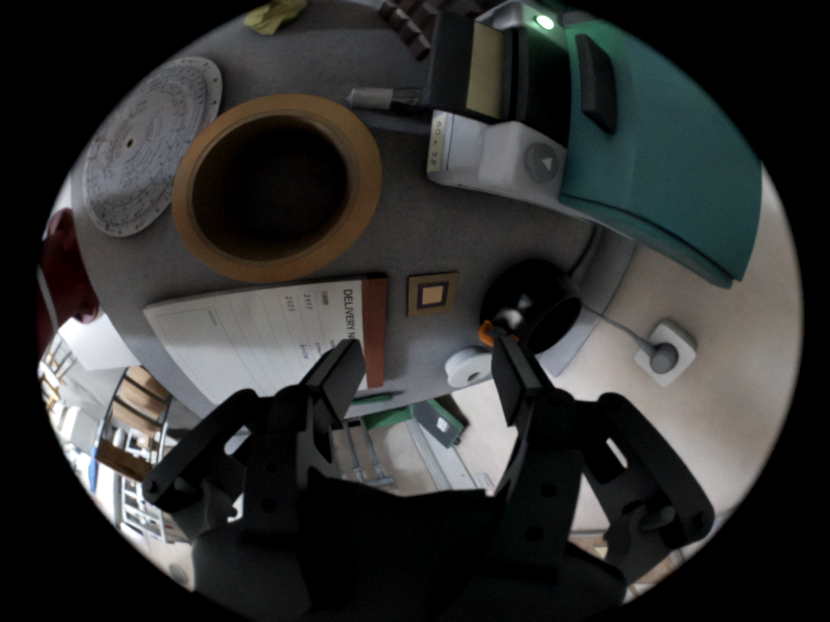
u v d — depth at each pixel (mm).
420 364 248
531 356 76
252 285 122
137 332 85
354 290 148
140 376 685
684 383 129
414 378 264
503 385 74
